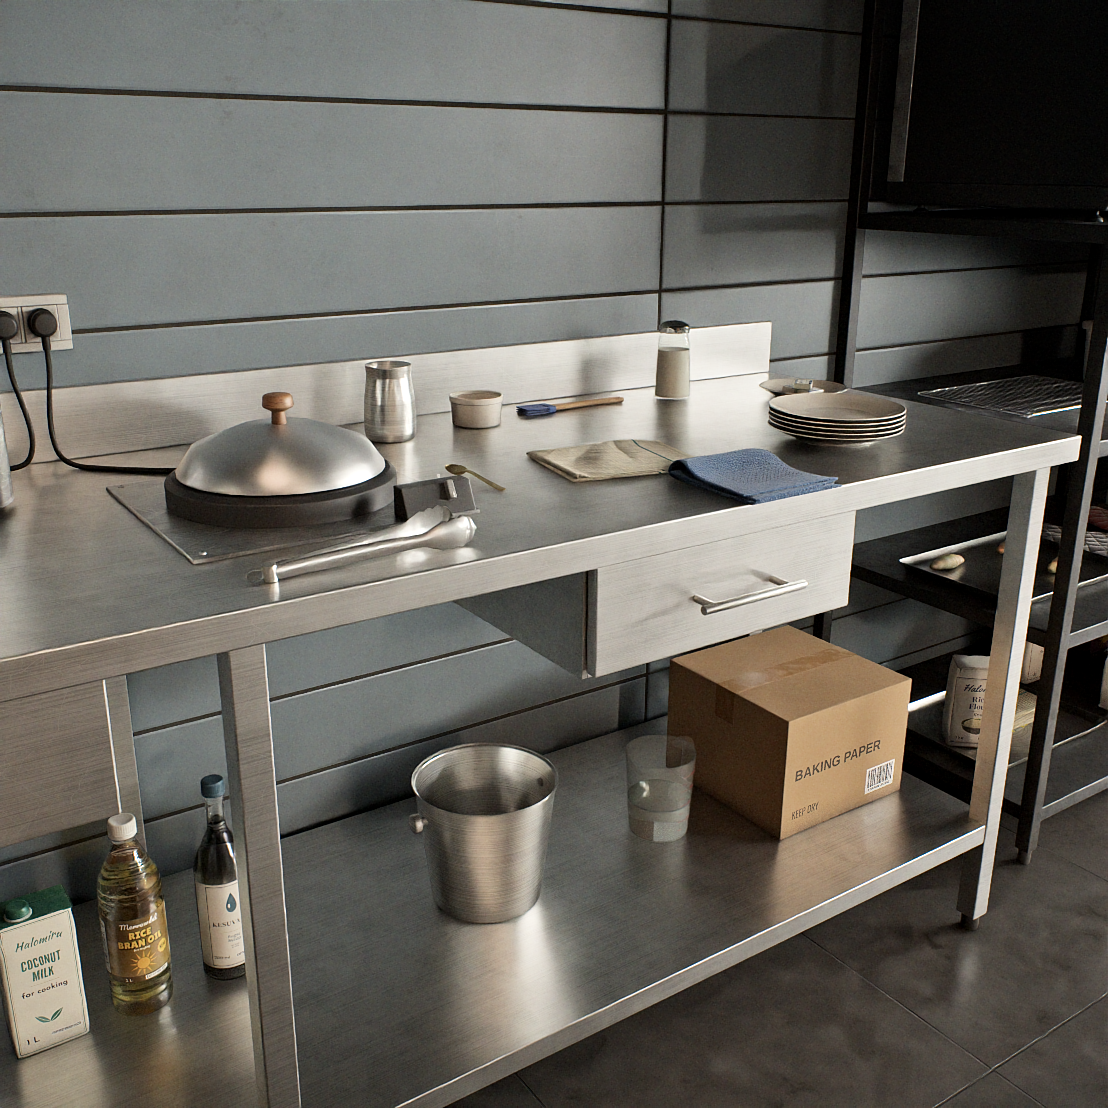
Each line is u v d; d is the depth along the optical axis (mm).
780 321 2314
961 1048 1792
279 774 1941
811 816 1973
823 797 1978
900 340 2532
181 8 1547
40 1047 1470
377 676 1999
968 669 2408
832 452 1667
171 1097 1402
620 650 1374
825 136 2252
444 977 1611
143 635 1025
